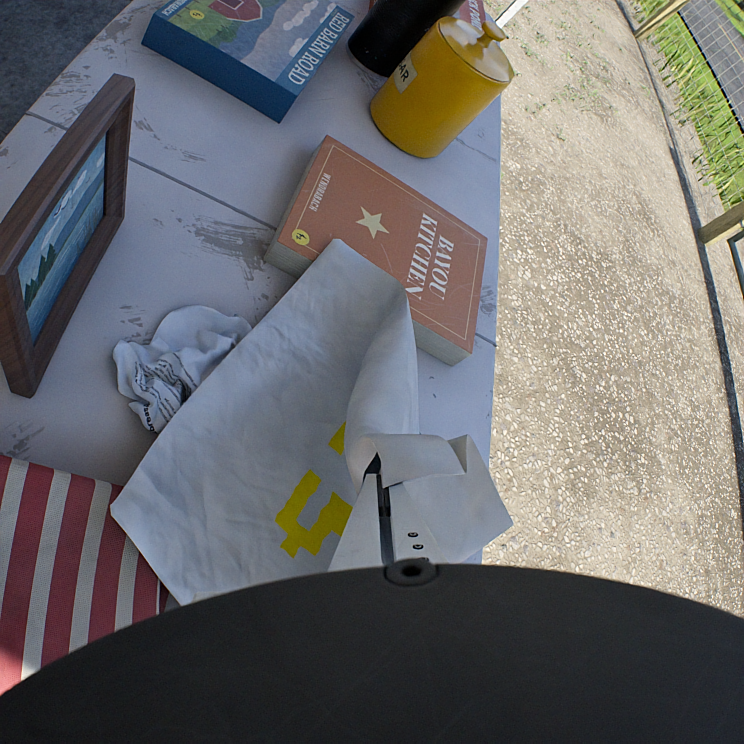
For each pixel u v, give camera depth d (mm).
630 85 3966
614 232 2715
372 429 327
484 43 704
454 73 697
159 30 624
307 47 721
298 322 578
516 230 2256
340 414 565
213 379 500
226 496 472
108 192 480
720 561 2174
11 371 402
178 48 642
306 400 549
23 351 382
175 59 655
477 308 704
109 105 389
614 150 3171
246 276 595
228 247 597
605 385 2167
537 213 2394
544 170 2588
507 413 1826
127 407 481
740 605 2152
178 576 407
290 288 589
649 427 2226
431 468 260
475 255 743
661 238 3012
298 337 570
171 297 542
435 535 312
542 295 2172
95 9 1607
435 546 207
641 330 2480
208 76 669
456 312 682
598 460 1977
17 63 1384
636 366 2341
